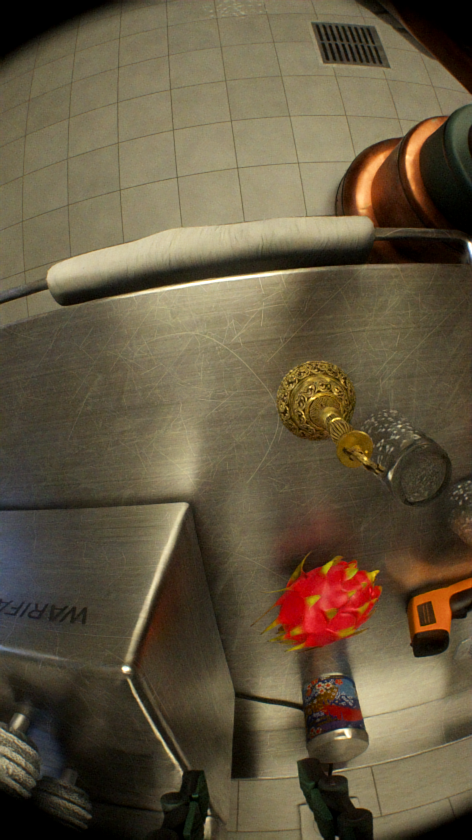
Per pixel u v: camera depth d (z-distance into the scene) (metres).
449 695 0.493
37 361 0.365
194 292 0.350
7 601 0.224
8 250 1.154
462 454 0.387
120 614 0.217
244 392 0.373
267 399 0.374
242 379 0.370
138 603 0.228
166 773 0.203
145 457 0.389
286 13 0.901
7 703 0.189
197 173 1.106
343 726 0.370
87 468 0.392
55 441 0.386
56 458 0.390
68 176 1.094
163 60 0.972
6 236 1.140
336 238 0.390
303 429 0.358
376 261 1.015
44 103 0.998
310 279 0.347
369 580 0.354
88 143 1.062
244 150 1.085
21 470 0.394
